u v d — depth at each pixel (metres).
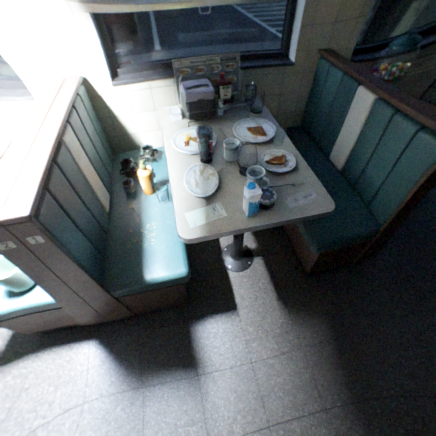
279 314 1.526
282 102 1.903
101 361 1.365
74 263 0.936
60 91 1.258
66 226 0.948
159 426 1.177
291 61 1.676
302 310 1.538
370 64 1.797
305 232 1.399
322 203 1.104
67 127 1.131
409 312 1.496
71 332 1.468
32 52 1.324
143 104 1.682
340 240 1.330
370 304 1.540
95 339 1.445
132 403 1.236
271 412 1.201
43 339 1.441
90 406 1.236
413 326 1.446
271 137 1.398
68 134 1.125
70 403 1.251
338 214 1.432
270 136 1.409
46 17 1.248
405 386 1.277
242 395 1.254
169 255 1.282
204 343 1.430
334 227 1.374
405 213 1.248
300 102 1.935
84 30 1.290
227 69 1.561
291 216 1.061
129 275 1.216
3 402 1.297
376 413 1.211
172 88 1.646
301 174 1.230
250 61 1.674
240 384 1.289
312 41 1.589
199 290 1.635
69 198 1.020
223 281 1.671
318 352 1.377
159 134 1.877
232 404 1.228
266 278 1.678
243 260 1.739
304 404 1.218
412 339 1.403
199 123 1.553
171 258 1.271
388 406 1.229
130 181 1.580
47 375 1.329
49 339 1.440
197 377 1.316
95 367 1.344
